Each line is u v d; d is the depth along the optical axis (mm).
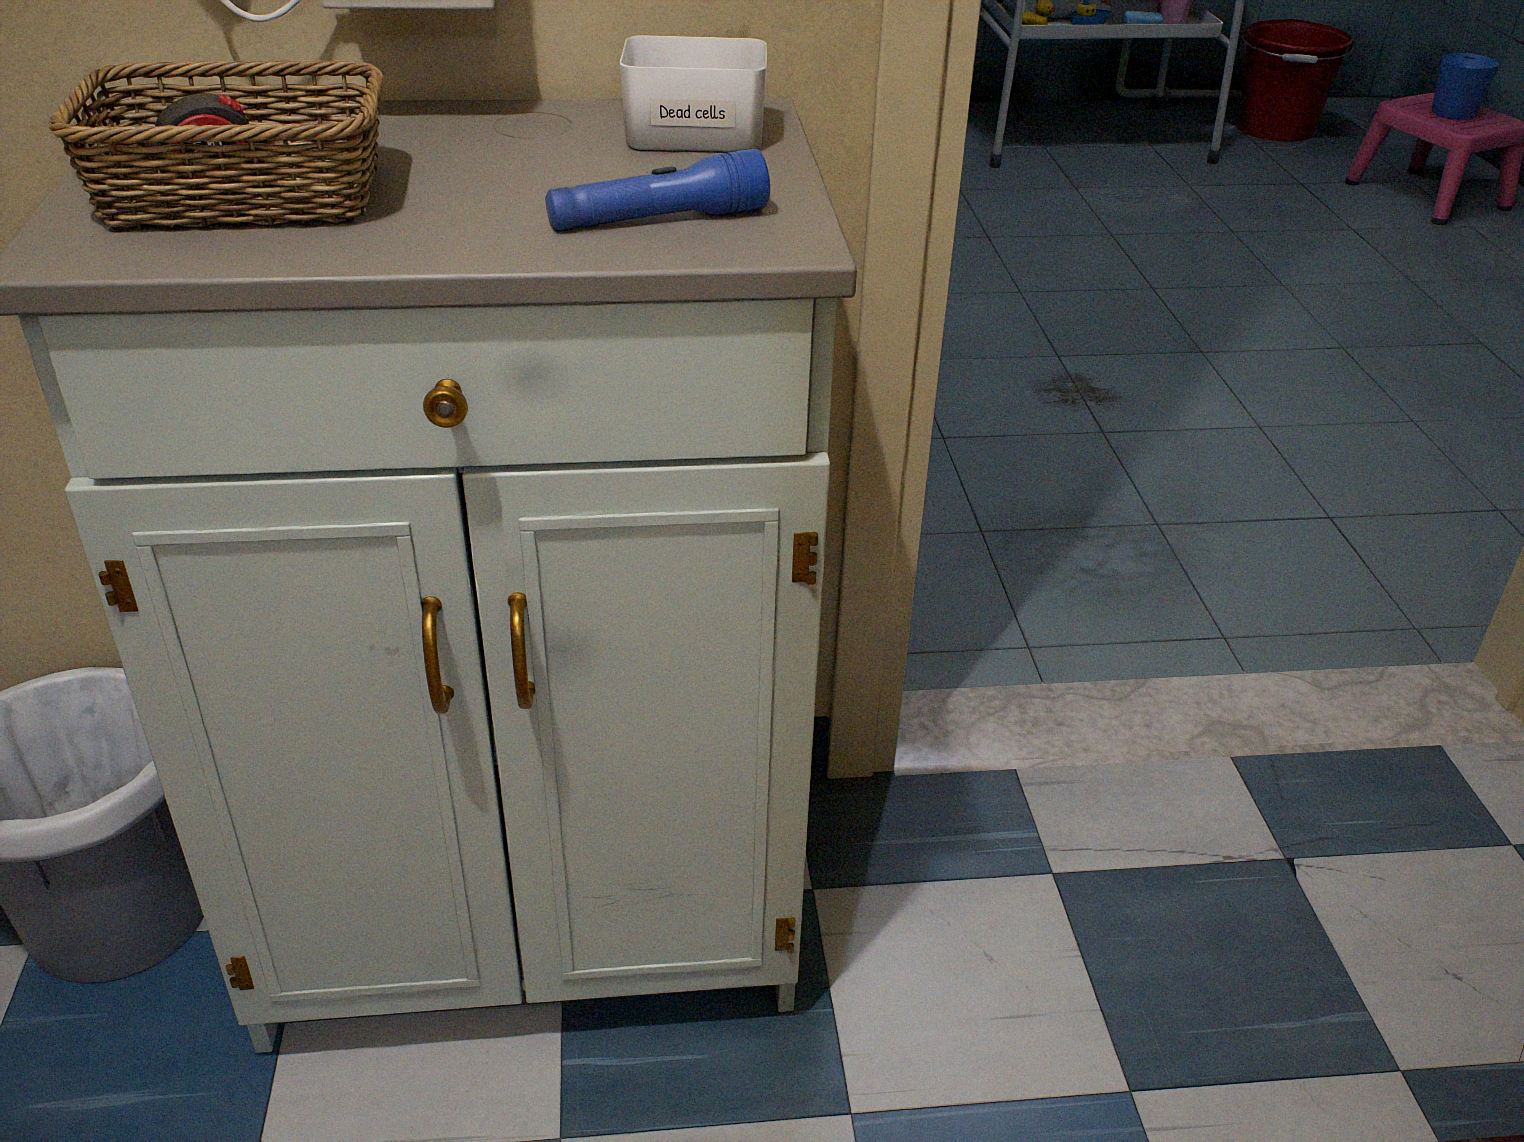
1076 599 2155
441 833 1286
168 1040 1491
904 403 1497
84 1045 1484
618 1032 1511
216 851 1269
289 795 1237
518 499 1078
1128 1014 1547
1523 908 1685
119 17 1200
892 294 1419
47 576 1528
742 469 1083
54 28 1200
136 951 1537
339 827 1268
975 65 4048
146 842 1469
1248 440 2561
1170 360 2811
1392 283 3137
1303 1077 1490
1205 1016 1547
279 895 1312
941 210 1380
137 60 1222
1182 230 3359
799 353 1028
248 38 1221
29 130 1248
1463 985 1591
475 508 1079
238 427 1016
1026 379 2730
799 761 1280
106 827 1400
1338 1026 1542
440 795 1252
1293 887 1701
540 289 966
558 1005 1537
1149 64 4102
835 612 1677
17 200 1284
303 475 1054
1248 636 2094
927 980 1576
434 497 1069
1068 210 3446
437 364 1002
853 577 1632
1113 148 3817
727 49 1191
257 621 1121
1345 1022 1546
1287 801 1819
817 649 1202
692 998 1548
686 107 1134
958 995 1561
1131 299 3039
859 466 1539
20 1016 1511
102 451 1016
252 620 1120
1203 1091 1472
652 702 1218
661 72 1116
